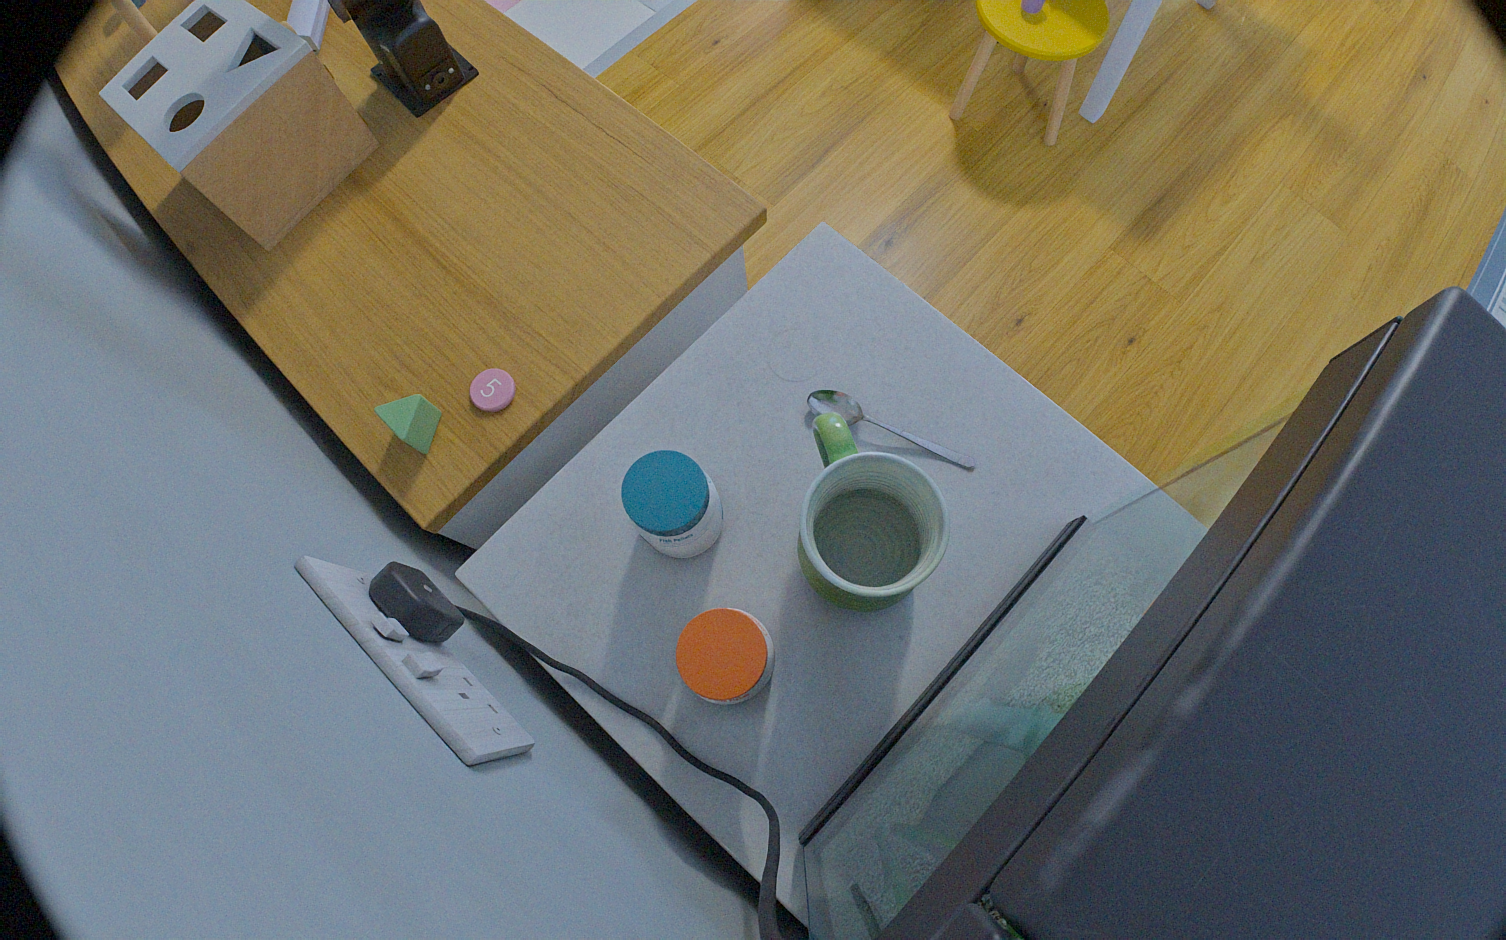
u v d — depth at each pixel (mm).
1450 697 173
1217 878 164
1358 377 227
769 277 610
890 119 1578
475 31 710
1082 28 1296
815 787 510
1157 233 1503
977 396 582
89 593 207
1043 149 1557
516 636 510
